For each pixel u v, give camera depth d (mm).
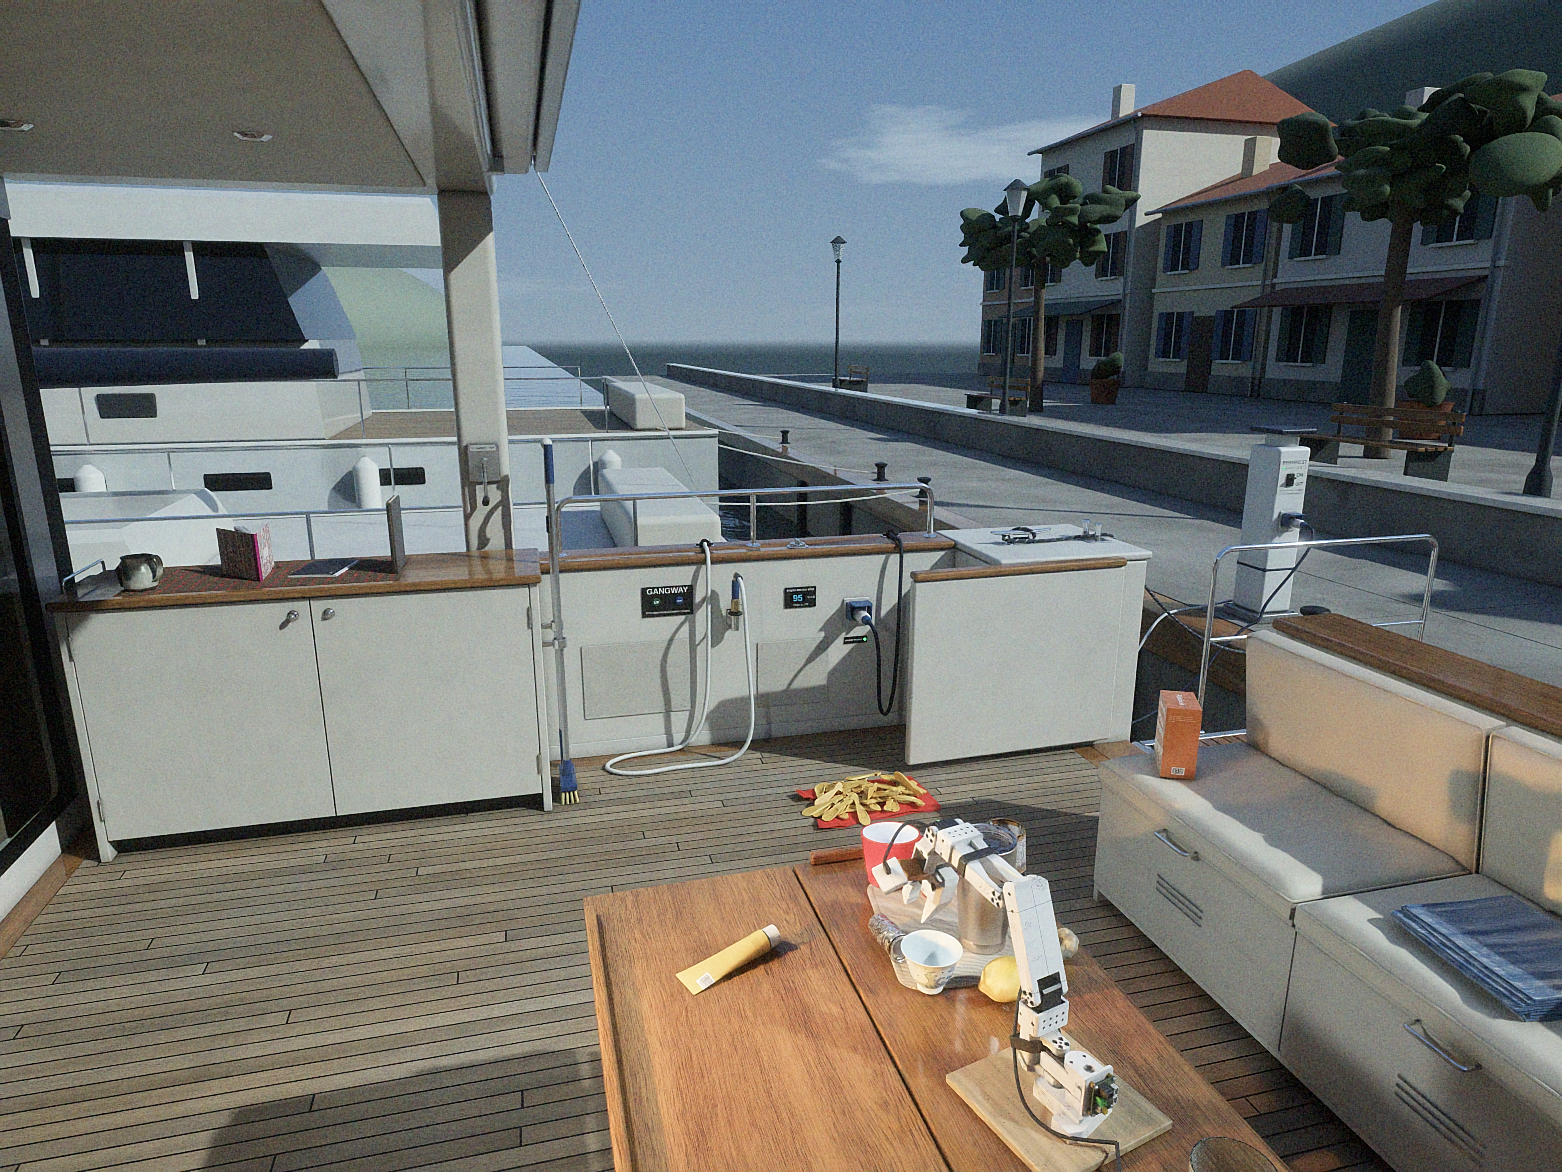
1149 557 3872
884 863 1258
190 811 3136
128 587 2985
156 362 6301
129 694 3006
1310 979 2084
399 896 2922
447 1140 2032
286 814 3216
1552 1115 1573
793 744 4018
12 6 1443
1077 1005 1353
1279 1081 2194
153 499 6873
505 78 2082
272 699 3117
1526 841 2049
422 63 1786
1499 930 1883
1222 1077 2206
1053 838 3262
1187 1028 2363
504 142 2761
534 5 1630
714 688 3968
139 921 2796
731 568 3863
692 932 1527
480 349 3460
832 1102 1184
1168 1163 1094
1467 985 1788
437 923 2787
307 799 3222
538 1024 2376
